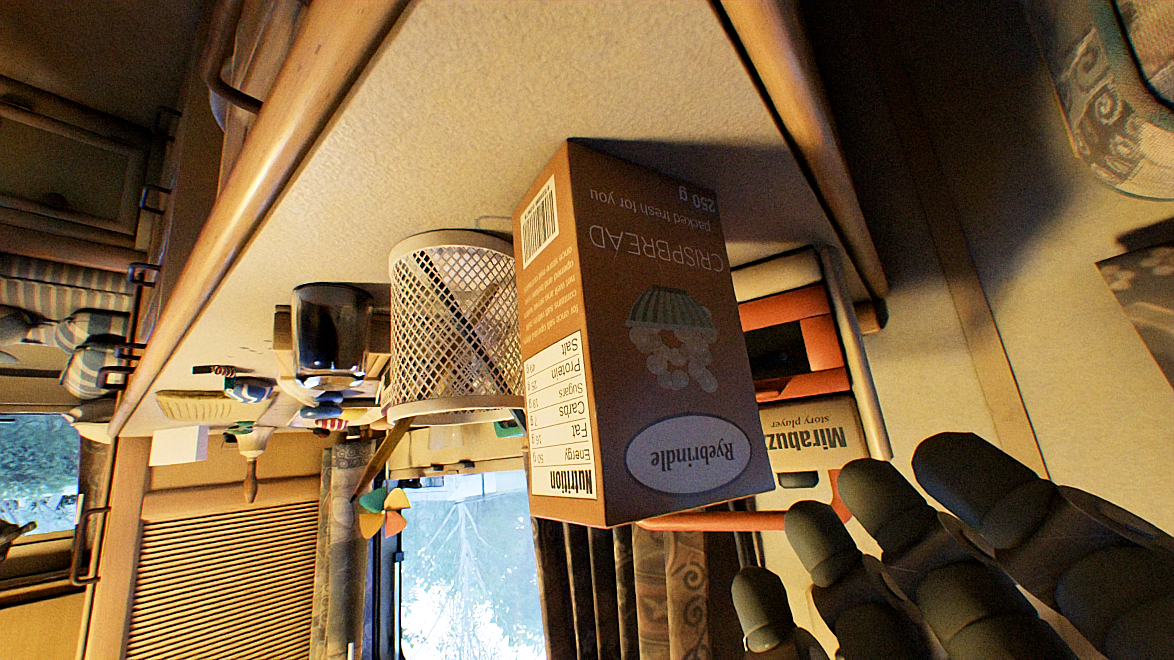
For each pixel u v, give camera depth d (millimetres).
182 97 886
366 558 995
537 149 173
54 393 1281
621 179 179
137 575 848
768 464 181
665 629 476
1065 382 350
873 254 327
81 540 801
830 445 259
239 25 397
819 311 273
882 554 99
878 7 470
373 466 204
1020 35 392
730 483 166
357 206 197
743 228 256
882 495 99
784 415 275
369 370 388
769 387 282
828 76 499
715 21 127
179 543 903
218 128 738
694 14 124
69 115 969
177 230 663
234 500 981
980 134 403
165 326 324
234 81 375
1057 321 356
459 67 133
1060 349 353
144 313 884
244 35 366
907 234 431
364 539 1000
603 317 154
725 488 164
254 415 686
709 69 143
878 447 246
